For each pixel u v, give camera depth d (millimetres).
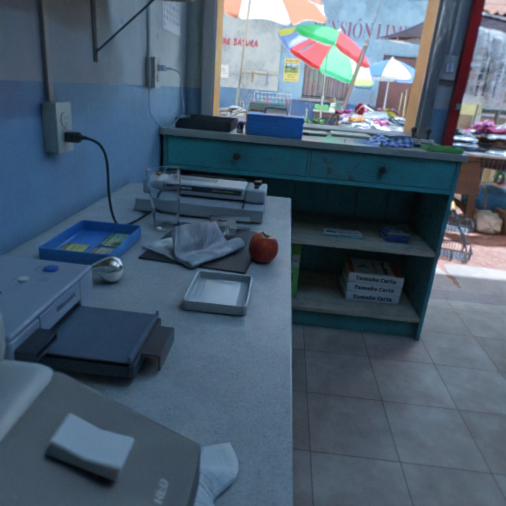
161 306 737
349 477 1352
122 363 558
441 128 2288
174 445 163
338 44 6027
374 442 1498
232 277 842
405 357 2009
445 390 1801
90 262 863
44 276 617
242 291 809
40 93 966
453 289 2793
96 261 862
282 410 522
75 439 137
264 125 1865
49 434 140
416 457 1450
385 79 9893
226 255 971
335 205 2439
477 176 3925
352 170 1898
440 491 1331
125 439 144
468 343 2173
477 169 3904
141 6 1539
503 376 1930
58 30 1014
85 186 1235
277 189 2433
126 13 1409
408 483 1349
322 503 1259
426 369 1932
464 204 4274
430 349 2092
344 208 2440
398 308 2213
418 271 2209
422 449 1485
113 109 1378
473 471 1414
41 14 928
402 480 1358
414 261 2287
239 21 9932
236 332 679
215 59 2253
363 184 1915
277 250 947
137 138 1633
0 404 139
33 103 944
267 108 1926
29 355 484
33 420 141
